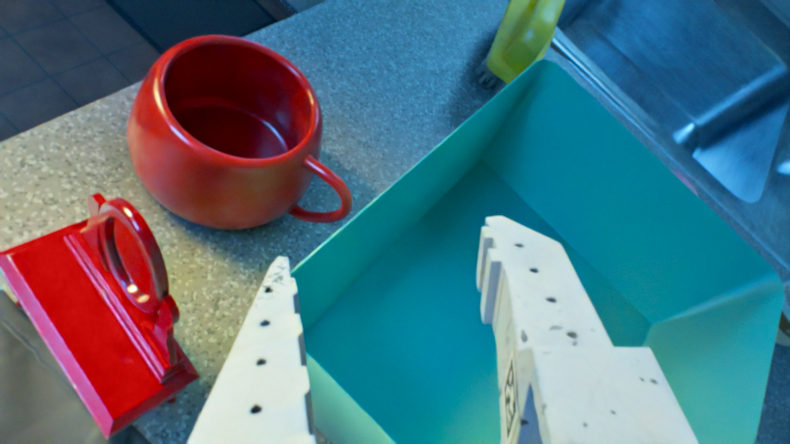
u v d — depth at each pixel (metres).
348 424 0.263
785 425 0.507
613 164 0.445
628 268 0.481
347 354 0.357
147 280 0.223
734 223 0.637
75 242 0.260
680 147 0.664
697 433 0.356
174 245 0.346
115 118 0.371
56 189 0.332
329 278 0.319
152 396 0.248
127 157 0.361
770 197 0.698
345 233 0.280
